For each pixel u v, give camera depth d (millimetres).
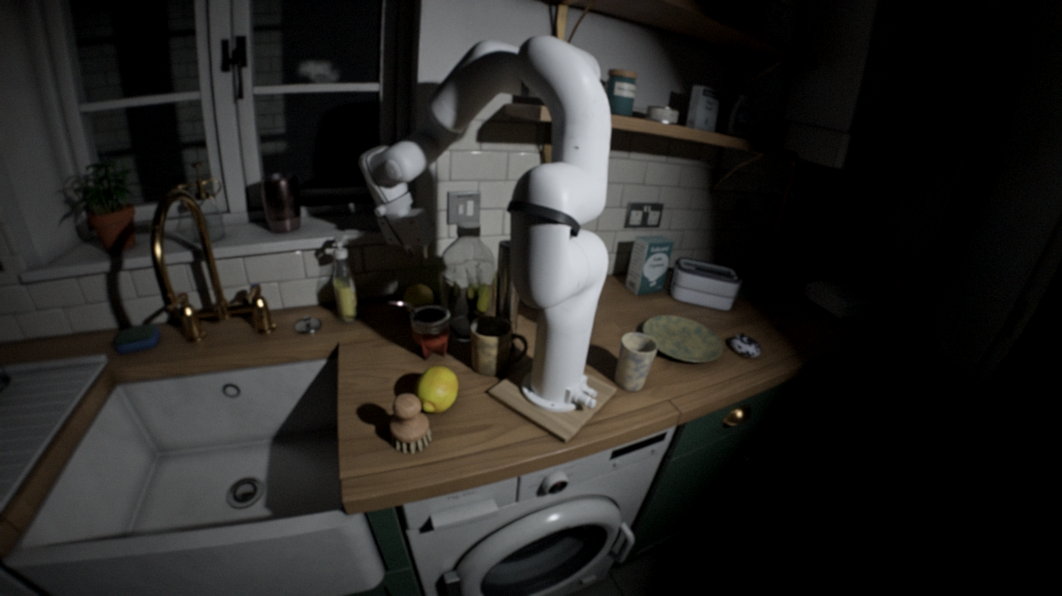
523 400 715
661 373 850
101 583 350
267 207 814
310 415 858
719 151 1248
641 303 1148
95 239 724
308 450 837
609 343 940
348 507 496
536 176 484
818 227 1631
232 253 766
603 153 530
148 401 655
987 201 1227
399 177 690
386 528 580
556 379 679
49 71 519
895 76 1083
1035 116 982
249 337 781
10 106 453
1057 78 876
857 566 1214
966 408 1399
